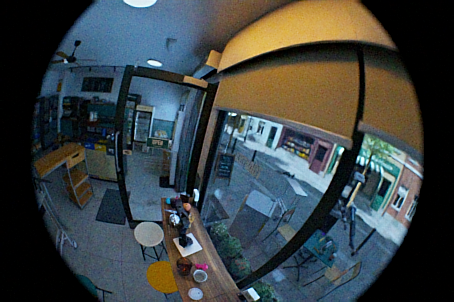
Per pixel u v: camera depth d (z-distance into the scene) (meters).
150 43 1.026
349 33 0.109
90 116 1.338
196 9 0.489
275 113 0.474
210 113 1.223
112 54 1.100
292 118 0.402
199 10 0.502
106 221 1.019
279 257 0.378
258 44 0.505
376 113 0.136
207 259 0.613
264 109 0.532
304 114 0.358
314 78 0.312
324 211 0.288
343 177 0.256
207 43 1.054
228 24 0.665
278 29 0.373
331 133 0.268
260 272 0.428
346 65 0.193
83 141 1.203
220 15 0.557
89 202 1.041
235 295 0.367
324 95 0.287
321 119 0.302
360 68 0.171
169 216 0.882
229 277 0.501
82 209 0.818
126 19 0.397
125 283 0.404
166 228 0.754
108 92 2.631
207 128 1.229
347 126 0.225
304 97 0.356
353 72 0.178
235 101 0.758
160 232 0.917
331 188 0.287
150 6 0.350
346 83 0.210
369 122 0.160
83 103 1.955
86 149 1.282
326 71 0.266
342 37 0.140
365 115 0.170
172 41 0.983
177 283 0.371
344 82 0.216
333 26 0.147
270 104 0.501
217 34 0.847
